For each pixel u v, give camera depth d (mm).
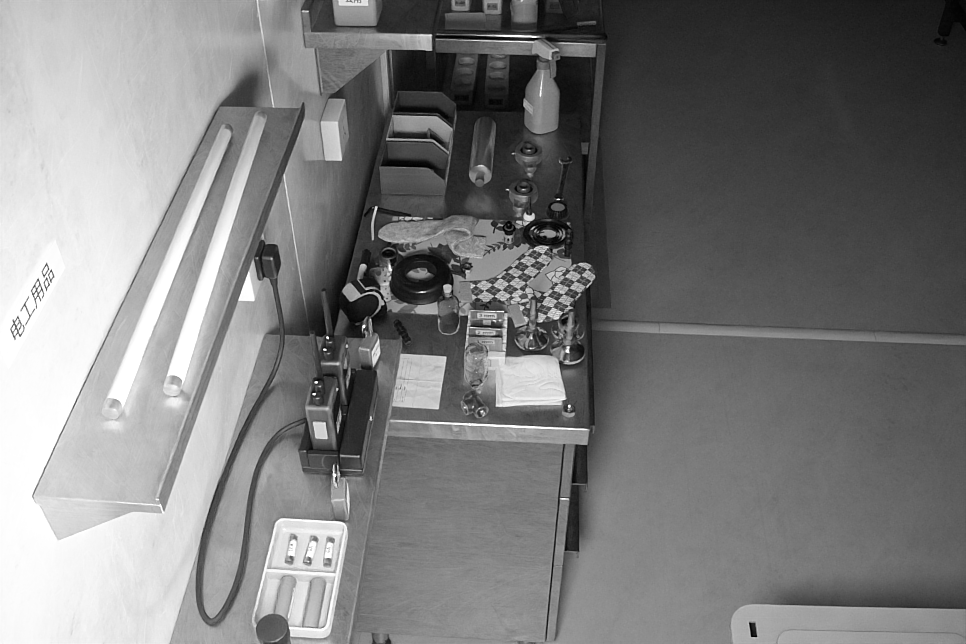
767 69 4264
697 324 3050
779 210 3498
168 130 1043
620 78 4196
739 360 2944
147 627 1029
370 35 1628
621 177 3649
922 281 3210
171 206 1052
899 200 3547
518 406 1671
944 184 3624
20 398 748
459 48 2690
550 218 2056
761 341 3003
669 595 2356
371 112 2377
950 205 3526
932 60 4350
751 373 2903
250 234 1015
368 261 1941
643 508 2548
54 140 787
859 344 2991
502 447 1692
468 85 3117
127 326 913
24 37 728
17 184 731
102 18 864
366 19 1633
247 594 1144
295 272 1657
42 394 785
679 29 4542
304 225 1714
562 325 1780
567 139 2282
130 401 843
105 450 803
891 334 3010
